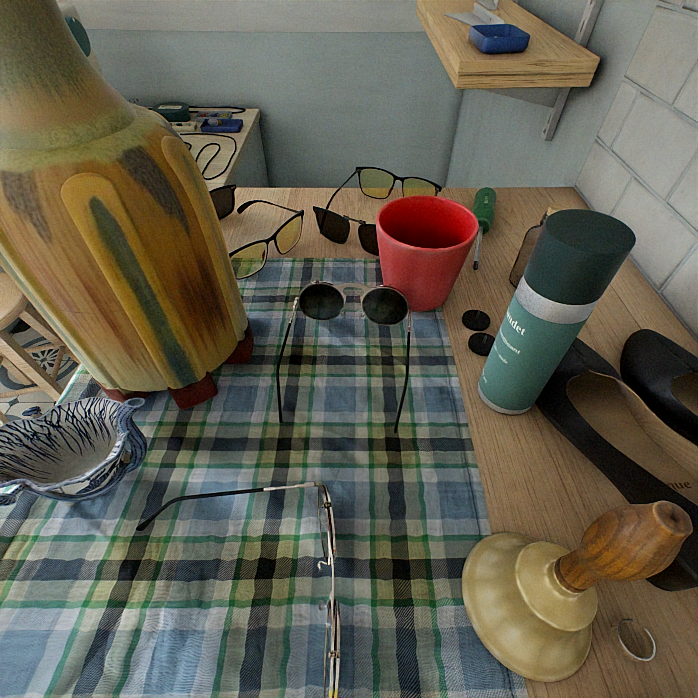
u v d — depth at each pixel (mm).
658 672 243
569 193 642
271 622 258
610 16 576
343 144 1461
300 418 360
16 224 227
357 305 463
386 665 244
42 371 1238
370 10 1164
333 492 314
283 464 330
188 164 269
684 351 379
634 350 391
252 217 598
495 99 1027
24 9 199
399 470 326
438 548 287
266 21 1194
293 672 242
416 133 1431
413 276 403
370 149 1473
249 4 1153
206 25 1208
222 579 274
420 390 381
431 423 356
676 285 449
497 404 354
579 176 639
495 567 255
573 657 238
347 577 275
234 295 357
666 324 441
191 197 271
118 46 1256
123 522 300
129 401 273
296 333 433
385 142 1455
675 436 297
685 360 365
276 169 1533
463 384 386
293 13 1173
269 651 248
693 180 429
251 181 1294
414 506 307
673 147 457
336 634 212
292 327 439
